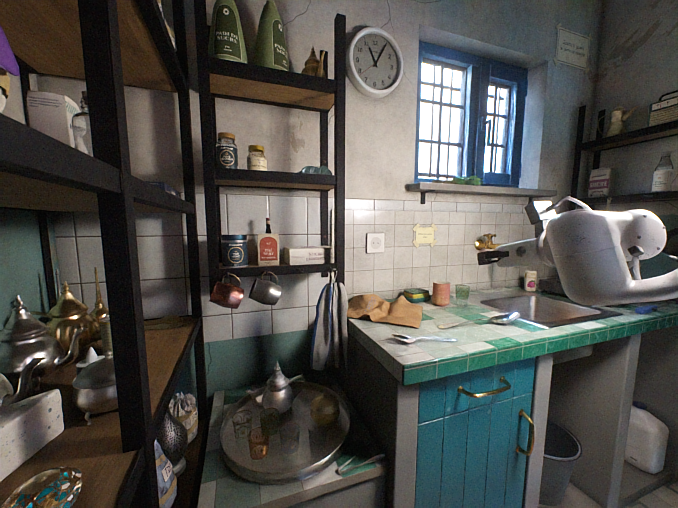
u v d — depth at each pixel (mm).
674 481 1269
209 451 764
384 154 1166
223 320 1025
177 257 952
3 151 171
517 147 1482
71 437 403
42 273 776
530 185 1520
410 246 1246
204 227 969
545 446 1255
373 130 1137
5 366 485
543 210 534
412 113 1188
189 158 869
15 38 614
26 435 360
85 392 418
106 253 343
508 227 1431
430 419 738
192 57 901
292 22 989
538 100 1463
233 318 1037
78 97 818
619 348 1037
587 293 378
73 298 660
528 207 548
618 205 1472
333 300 901
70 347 545
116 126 333
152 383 541
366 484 721
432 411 737
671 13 1269
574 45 1455
